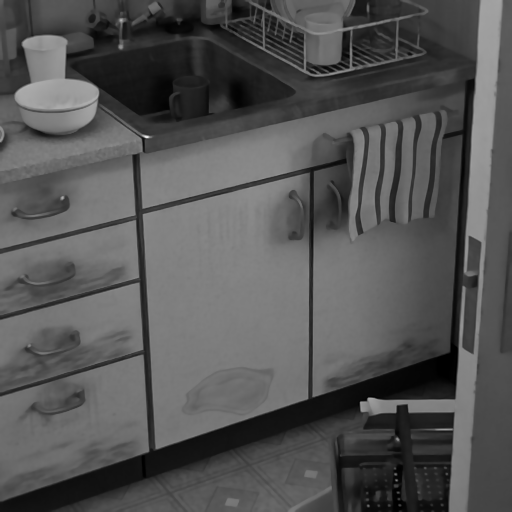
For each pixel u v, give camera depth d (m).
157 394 3.024
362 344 3.272
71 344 2.813
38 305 2.783
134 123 2.773
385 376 3.424
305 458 3.231
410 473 2.606
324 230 3.077
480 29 1.729
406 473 2.607
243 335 3.080
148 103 3.238
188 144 2.811
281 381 3.190
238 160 2.887
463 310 1.909
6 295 2.737
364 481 2.865
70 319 2.835
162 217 2.849
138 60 3.189
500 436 2.002
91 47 3.149
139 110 3.232
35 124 2.684
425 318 3.342
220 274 2.981
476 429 1.968
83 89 2.783
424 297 3.313
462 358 1.940
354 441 2.940
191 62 3.255
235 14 3.381
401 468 2.903
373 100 2.951
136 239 2.838
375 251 3.177
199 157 2.836
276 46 3.191
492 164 1.781
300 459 3.228
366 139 2.954
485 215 1.815
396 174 3.043
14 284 2.737
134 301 2.897
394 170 3.038
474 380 1.929
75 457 2.980
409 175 3.050
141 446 3.059
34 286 2.719
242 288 3.026
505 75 1.732
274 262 3.042
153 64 3.211
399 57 3.069
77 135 2.722
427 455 2.939
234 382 3.121
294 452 3.253
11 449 2.889
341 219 3.030
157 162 2.791
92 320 2.863
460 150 3.185
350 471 2.893
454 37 3.152
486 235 1.826
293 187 2.987
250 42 3.167
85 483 3.087
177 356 3.011
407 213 3.087
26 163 2.605
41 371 2.848
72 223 2.748
